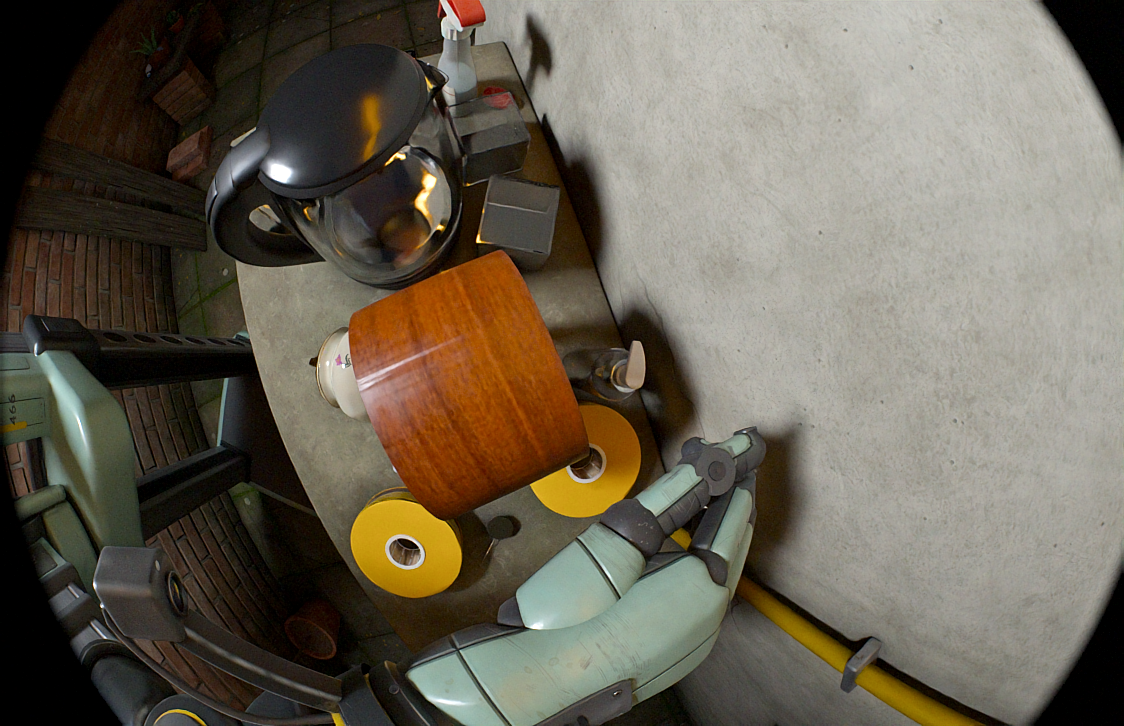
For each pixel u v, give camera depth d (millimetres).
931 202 90
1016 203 50
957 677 69
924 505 126
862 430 166
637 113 251
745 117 164
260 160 140
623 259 384
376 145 163
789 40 109
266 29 855
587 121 327
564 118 369
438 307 179
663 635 81
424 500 174
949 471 109
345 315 375
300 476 356
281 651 751
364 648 1093
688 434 389
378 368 163
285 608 944
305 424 360
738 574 114
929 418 120
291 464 839
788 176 158
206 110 817
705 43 155
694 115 198
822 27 90
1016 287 62
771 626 321
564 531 448
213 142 868
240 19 758
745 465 121
